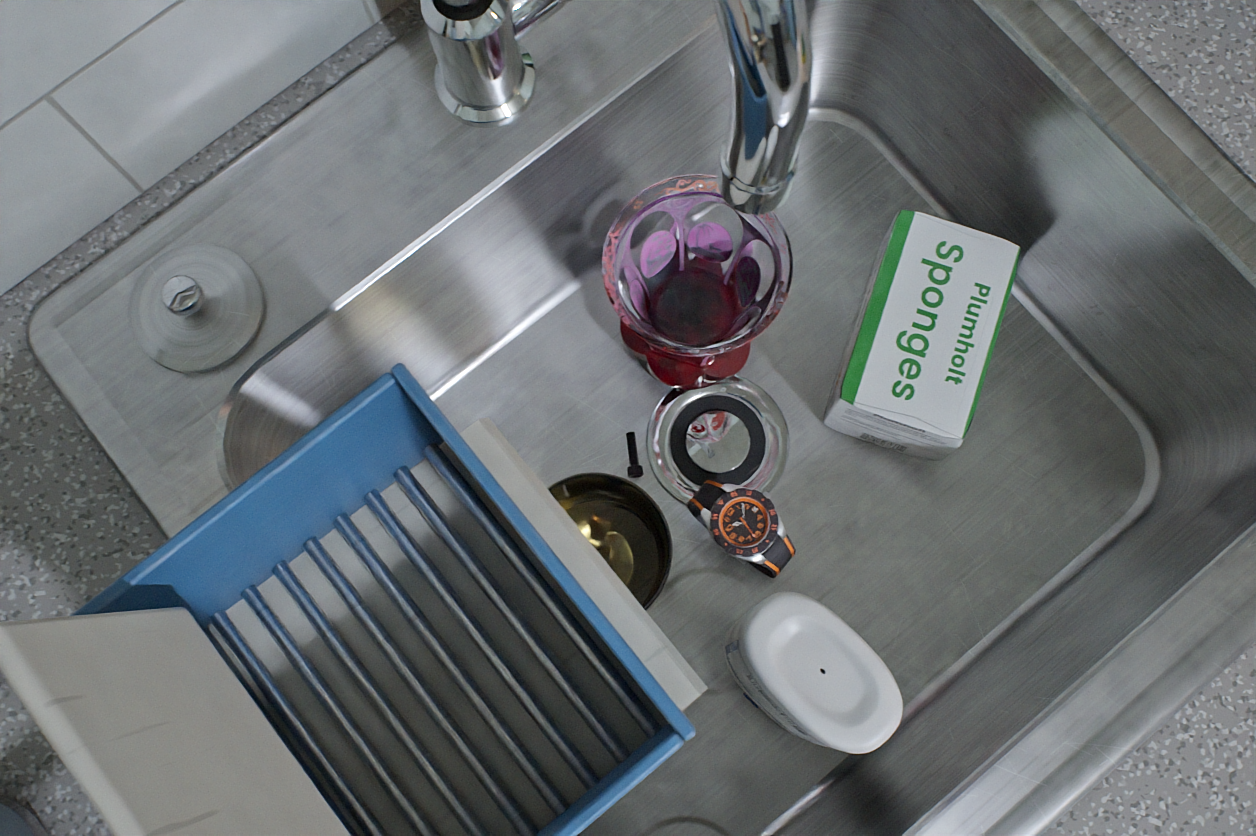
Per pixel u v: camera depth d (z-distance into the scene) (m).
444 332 0.718
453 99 0.620
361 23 0.632
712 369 0.736
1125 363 0.738
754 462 0.760
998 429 0.762
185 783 0.379
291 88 0.635
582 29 0.636
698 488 0.758
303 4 0.588
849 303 0.782
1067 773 0.551
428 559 0.557
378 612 0.563
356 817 0.532
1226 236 0.605
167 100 0.578
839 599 0.742
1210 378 0.679
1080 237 0.694
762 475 0.758
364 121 0.628
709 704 0.730
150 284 0.603
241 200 0.620
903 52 0.721
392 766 0.546
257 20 0.575
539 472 0.762
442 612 0.564
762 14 0.300
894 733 0.717
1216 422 0.691
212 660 0.452
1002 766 0.554
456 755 0.549
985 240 0.716
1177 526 0.668
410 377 0.467
